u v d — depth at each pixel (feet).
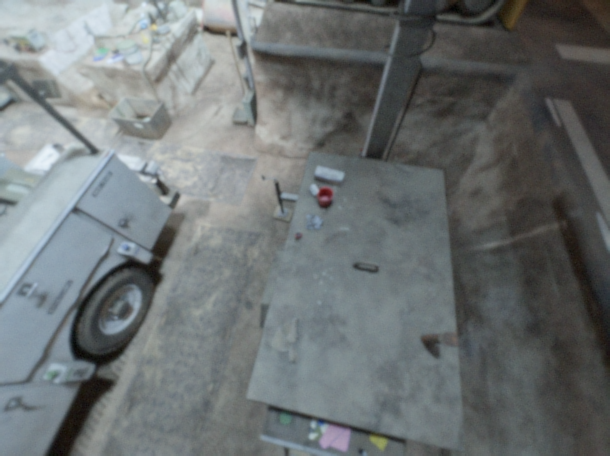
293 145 11.957
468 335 7.322
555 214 6.248
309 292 4.510
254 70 9.897
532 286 6.267
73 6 13.708
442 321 4.233
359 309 4.353
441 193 5.519
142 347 8.230
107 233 6.488
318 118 10.855
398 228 5.113
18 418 5.032
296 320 4.216
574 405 4.788
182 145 12.765
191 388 7.640
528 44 9.015
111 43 12.174
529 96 7.722
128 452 6.899
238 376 7.796
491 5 8.162
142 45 11.909
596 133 6.735
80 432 7.135
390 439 5.009
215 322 8.565
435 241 4.958
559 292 5.650
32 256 4.868
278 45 9.169
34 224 5.182
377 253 4.854
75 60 13.421
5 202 7.844
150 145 12.783
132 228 7.292
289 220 10.366
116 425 7.191
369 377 3.855
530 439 5.414
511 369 6.137
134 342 8.307
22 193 7.399
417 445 6.905
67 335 5.905
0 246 4.942
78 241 5.752
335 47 8.994
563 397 5.001
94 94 14.225
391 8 8.656
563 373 5.114
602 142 6.567
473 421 6.517
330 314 4.320
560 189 6.099
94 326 6.661
